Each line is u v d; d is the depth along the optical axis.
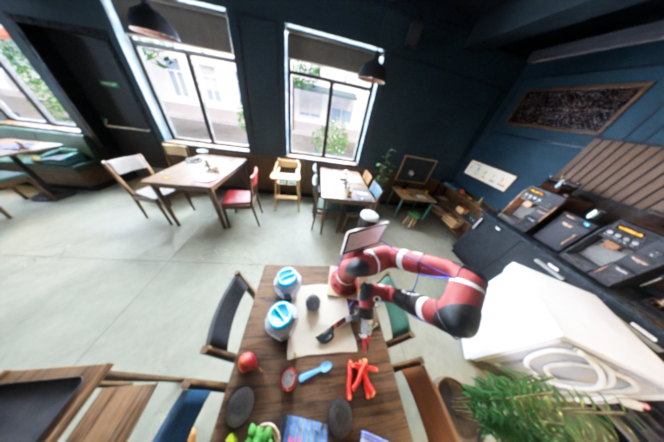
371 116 2.440
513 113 2.280
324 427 0.529
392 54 1.979
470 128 2.678
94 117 2.179
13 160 1.765
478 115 2.549
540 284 1.131
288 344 0.712
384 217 3.143
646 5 1.195
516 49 2.013
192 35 1.751
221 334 0.674
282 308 0.703
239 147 2.677
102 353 1.010
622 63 1.403
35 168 2.021
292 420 0.531
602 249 1.294
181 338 1.160
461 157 3.020
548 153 1.897
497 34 1.578
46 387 0.505
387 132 2.616
